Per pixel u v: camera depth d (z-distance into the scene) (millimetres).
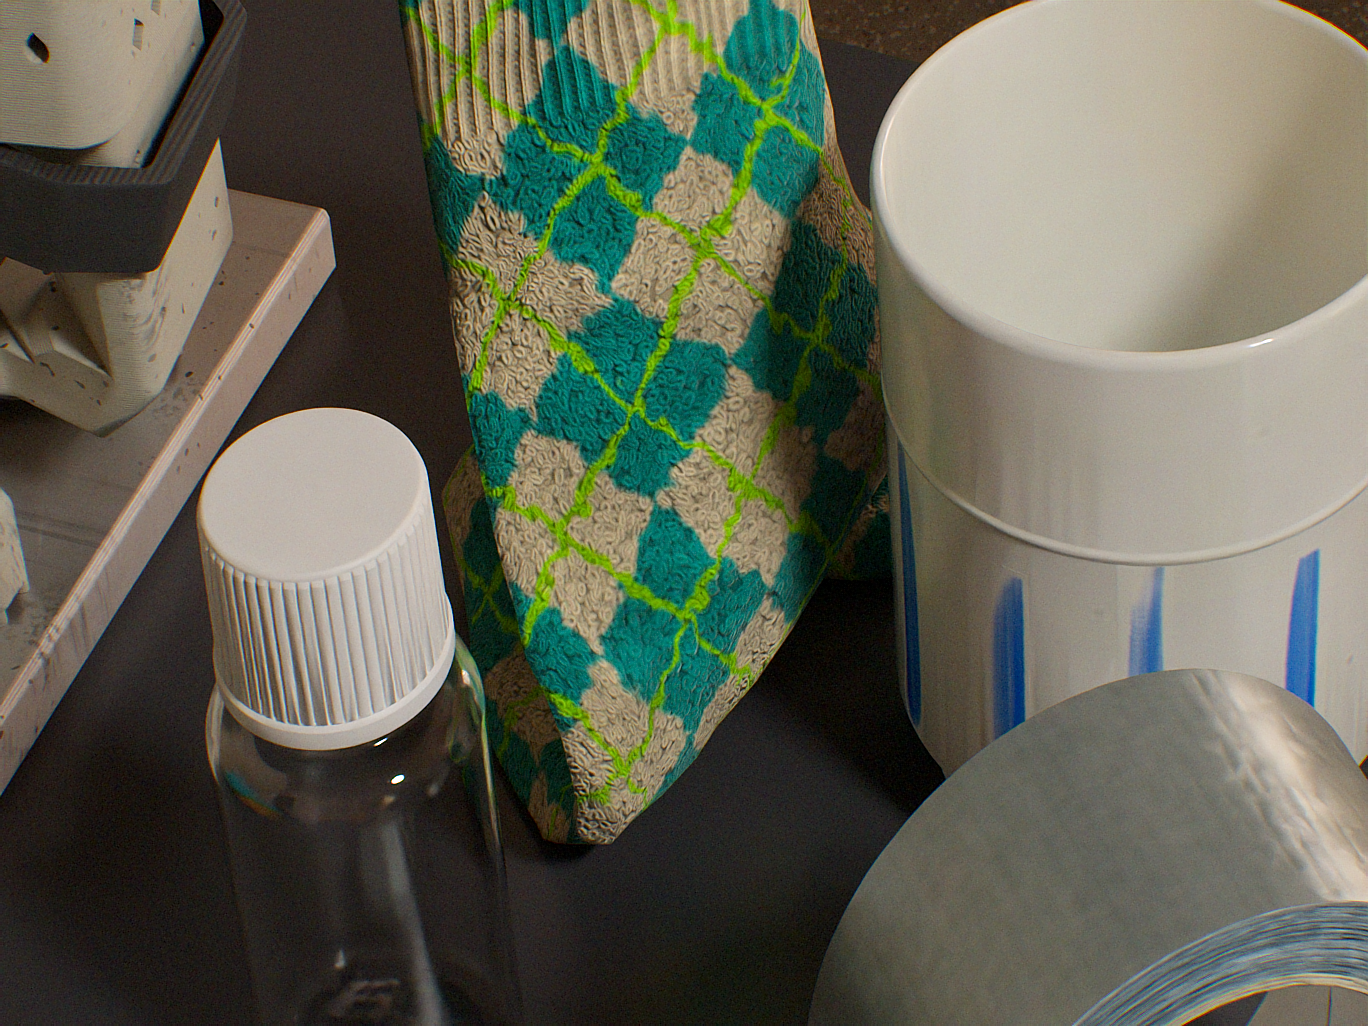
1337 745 500
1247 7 576
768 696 618
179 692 630
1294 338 522
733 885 590
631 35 563
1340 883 467
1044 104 588
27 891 601
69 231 587
